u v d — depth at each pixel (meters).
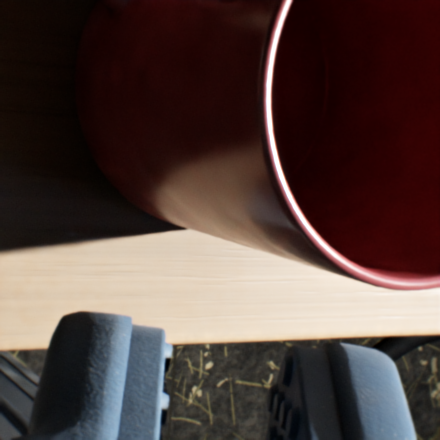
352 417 0.091
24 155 0.273
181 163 0.230
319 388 0.095
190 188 0.233
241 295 0.310
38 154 0.275
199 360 1.350
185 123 0.221
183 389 1.344
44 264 0.279
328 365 0.099
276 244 0.219
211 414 1.369
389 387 0.096
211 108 0.209
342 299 0.328
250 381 1.391
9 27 0.266
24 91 0.271
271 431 0.104
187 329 0.303
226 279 0.307
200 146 0.218
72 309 0.285
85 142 0.280
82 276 0.285
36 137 0.274
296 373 0.097
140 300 0.294
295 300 0.319
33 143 0.274
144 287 0.294
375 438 0.088
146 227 0.292
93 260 0.286
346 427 0.089
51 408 0.086
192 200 0.238
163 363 0.095
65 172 0.279
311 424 0.090
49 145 0.276
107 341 0.095
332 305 0.326
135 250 0.292
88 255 0.285
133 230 0.290
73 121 0.278
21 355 1.234
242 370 1.383
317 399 0.093
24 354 1.236
